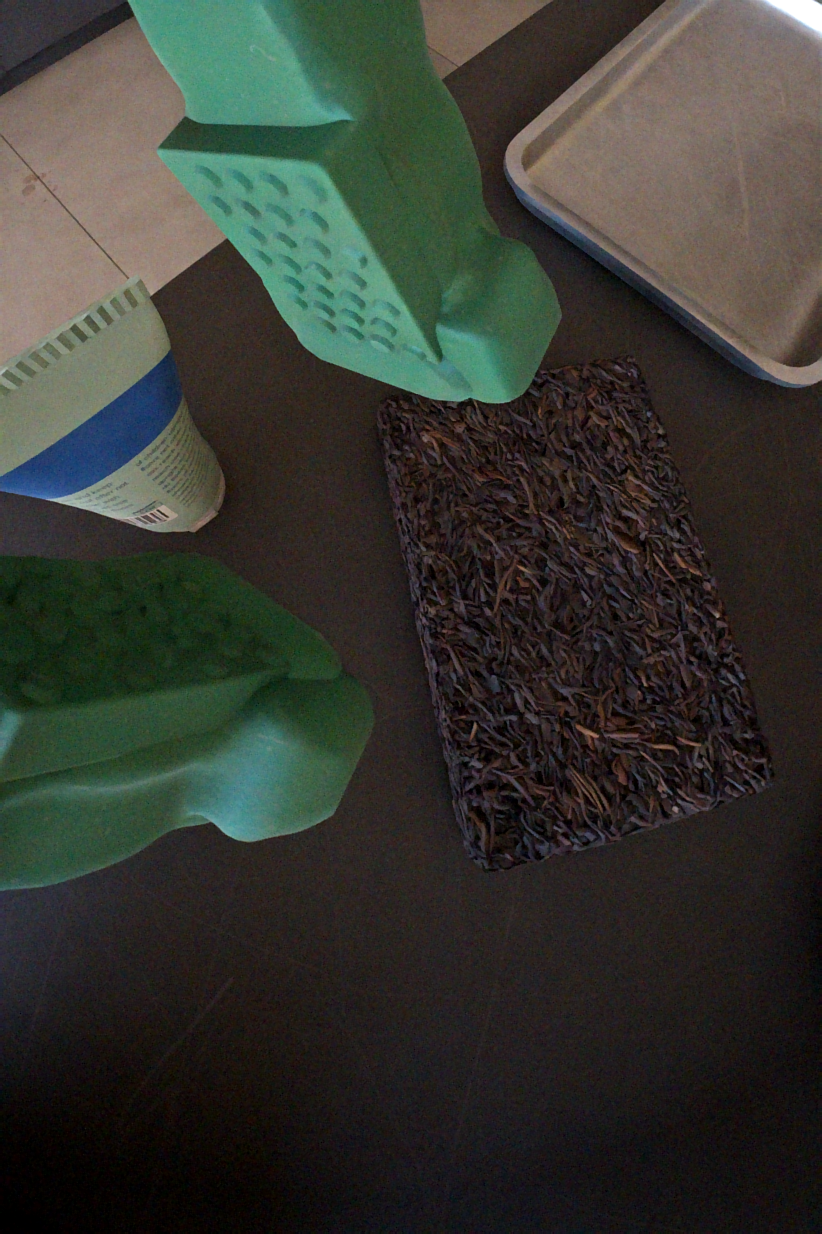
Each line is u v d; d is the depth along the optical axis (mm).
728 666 170
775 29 321
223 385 238
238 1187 127
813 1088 133
